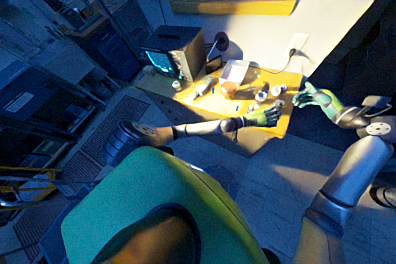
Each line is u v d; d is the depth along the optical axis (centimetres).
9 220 160.4
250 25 58.8
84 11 178.5
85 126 211.6
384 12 132.7
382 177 102.9
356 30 136.7
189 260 8.6
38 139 186.2
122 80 246.3
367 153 26.6
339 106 31.6
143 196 13.5
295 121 146.0
